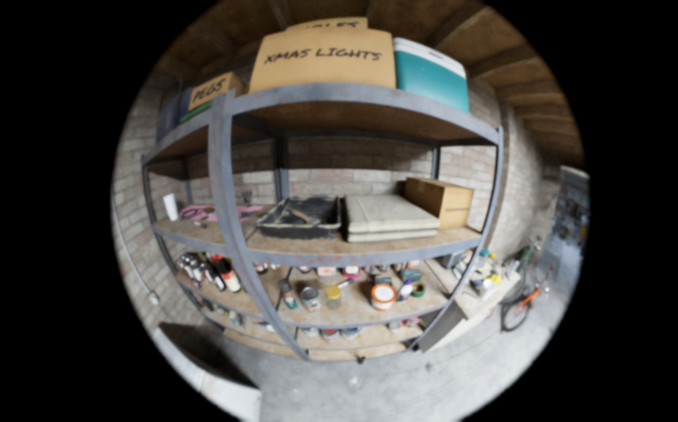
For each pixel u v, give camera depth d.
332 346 0.598
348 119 0.496
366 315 0.516
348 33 0.208
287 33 0.184
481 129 0.280
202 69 0.333
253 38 0.346
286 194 0.731
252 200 0.726
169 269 0.355
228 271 0.481
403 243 0.400
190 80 0.302
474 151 0.756
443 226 0.463
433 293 0.596
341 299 0.606
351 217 0.419
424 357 0.696
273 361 0.625
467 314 0.443
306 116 0.440
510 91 0.414
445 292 0.583
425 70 0.310
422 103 0.256
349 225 0.379
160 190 0.354
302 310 0.519
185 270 0.399
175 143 0.266
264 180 0.702
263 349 0.653
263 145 0.645
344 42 0.221
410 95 0.249
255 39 0.365
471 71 0.518
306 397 0.344
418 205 0.593
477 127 0.278
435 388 0.318
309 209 0.596
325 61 0.240
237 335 0.675
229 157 0.249
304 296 0.510
